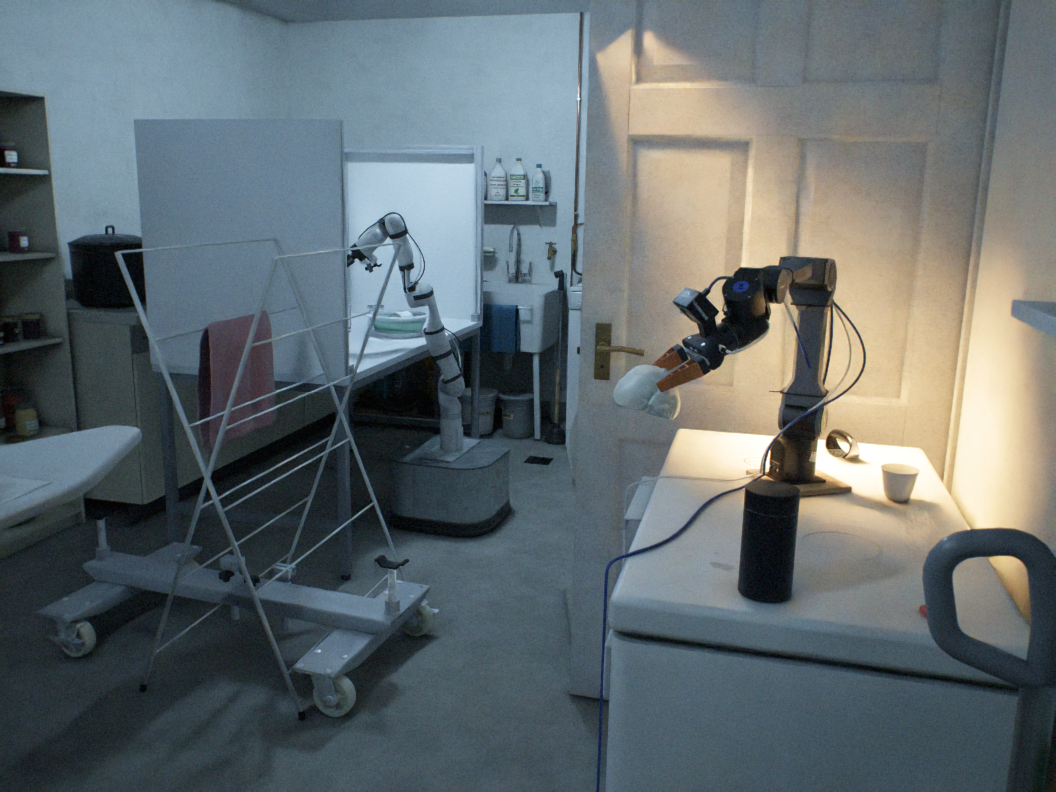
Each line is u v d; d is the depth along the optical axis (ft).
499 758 7.540
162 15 15.012
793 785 4.141
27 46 12.369
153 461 12.520
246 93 17.545
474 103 18.158
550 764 7.473
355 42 18.532
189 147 10.246
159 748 7.590
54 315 12.018
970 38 6.541
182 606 10.170
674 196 7.339
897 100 6.750
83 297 12.411
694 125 7.177
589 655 8.350
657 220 7.414
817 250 7.124
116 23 13.989
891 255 6.984
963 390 6.834
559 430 17.073
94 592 9.355
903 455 6.597
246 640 9.432
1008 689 3.857
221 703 8.270
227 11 16.757
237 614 9.735
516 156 18.155
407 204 15.220
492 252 18.240
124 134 14.336
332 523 10.814
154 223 10.557
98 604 9.149
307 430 17.270
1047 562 2.834
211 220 10.359
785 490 4.128
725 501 5.527
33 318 11.724
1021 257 5.550
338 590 10.651
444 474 12.239
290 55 18.944
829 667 4.011
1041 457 4.886
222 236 10.364
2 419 11.897
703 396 7.586
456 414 12.743
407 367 19.684
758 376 7.431
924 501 5.595
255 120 9.974
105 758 7.444
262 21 17.906
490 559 11.635
